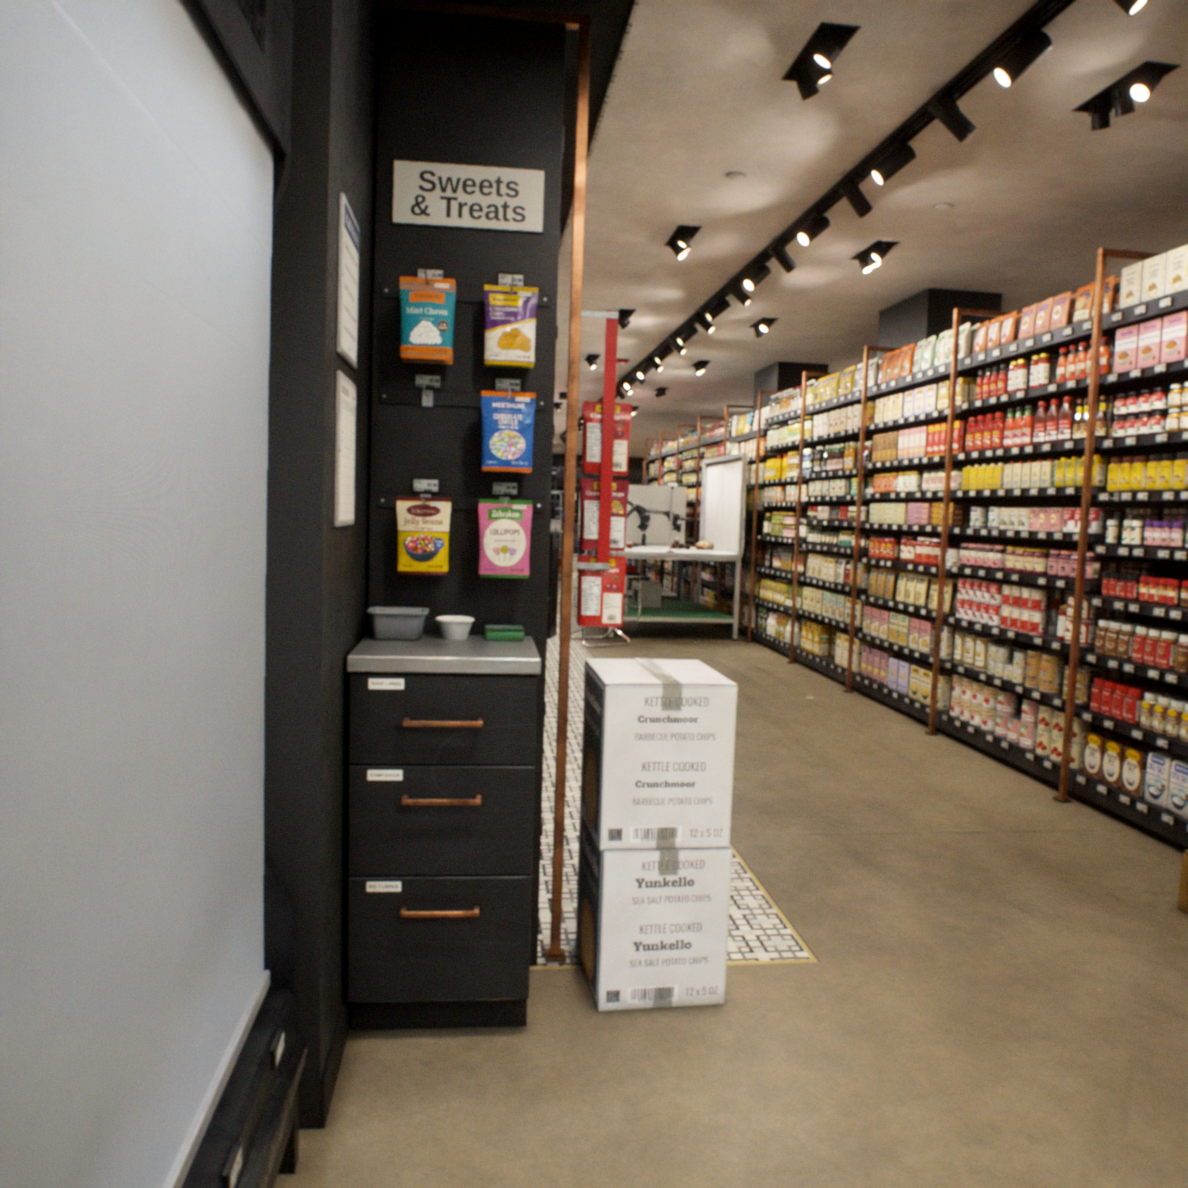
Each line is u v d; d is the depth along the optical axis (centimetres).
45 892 79.8
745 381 1096.7
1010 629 488.2
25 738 75.6
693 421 1591.4
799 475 797.9
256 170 144.3
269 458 173.6
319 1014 183.8
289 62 155.5
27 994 76.5
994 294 631.4
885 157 401.6
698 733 232.9
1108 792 404.4
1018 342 481.5
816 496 773.0
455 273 239.2
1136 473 394.5
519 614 248.7
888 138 379.5
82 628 86.1
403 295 226.8
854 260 566.5
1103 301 409.2
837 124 370.5
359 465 226.0
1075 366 440.2
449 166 236.1
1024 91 333.8
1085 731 431.7
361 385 225.6
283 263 170.9
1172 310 372.0
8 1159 73.4
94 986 90.5
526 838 214.9
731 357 933.8
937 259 556.4
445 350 228.7
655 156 412.1
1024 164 402.6
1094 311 411.4
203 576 124.1
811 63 313.8
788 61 320.0
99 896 91.6
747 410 1396.7
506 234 239.8
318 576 176.5
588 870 252.5
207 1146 126.5
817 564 778.0
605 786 230.7
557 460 2436.0
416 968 214.6
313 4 167.5
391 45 232.5
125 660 97.3
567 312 747.9
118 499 94.0
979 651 518.7
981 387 523.6
